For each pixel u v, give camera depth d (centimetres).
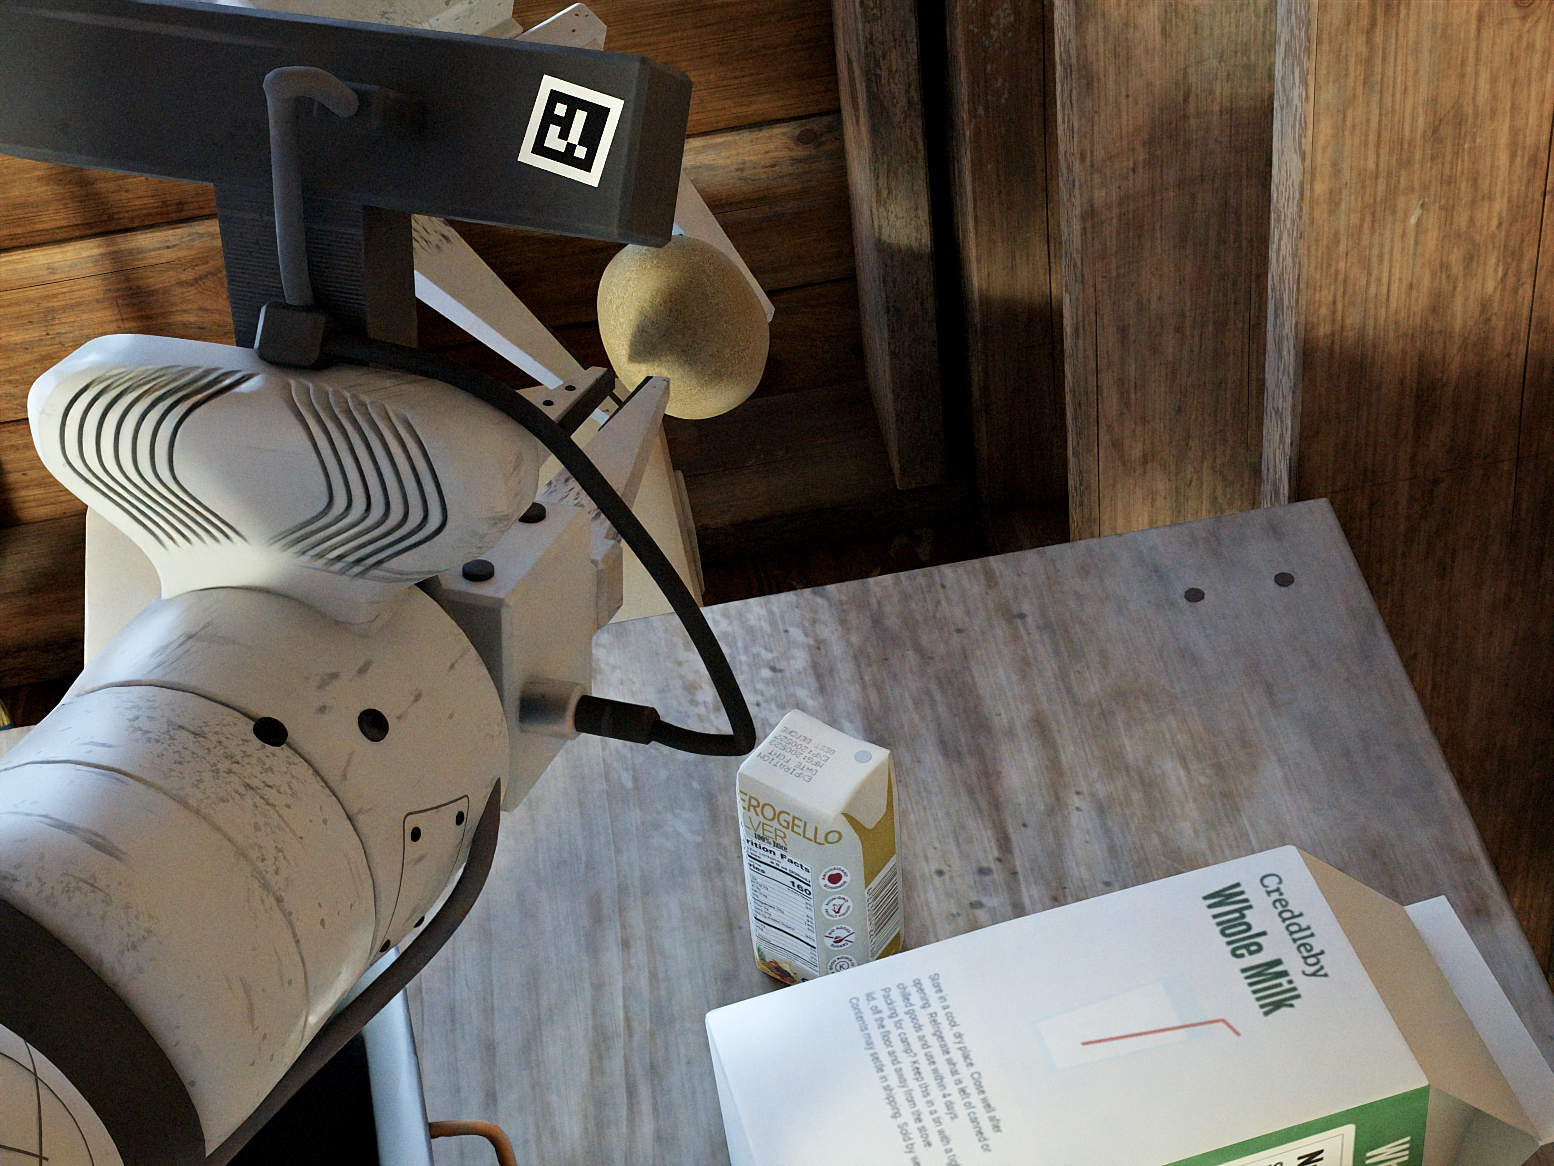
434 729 49.3
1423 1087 79.2
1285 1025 81.0
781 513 226.0
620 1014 95.9
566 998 96.6
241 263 48.9
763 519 226.0
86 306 220.3
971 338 213.8
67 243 216.4
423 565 48.1
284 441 47.7
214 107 47.9
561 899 99.8
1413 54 105.3
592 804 102.9
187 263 219.0
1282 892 84.5
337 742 47.4
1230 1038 80.8
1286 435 118.4
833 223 225.8
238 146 47.8
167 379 48.8
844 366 236.1
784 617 109.0
